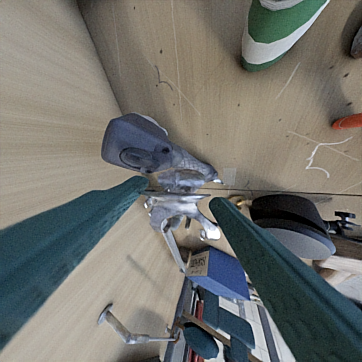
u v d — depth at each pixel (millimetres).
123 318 252
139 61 169
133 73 182
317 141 141
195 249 489
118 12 147
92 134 180
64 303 152
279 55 103
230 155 195
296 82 121
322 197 175
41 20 126
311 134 140
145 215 320
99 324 195
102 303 204
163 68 162
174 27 134
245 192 225
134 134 79
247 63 114
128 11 142
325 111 125
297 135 145
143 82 184
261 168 186
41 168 129
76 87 159
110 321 195
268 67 123
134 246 280
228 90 147
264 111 145
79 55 161
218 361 1195
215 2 113
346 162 141
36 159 126
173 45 144
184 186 76
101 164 196
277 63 119
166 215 70
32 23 120
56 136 141
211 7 116
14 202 113
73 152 157
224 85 146
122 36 160
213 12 117
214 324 378
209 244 411
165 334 474
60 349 150
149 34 147
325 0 68
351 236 191
